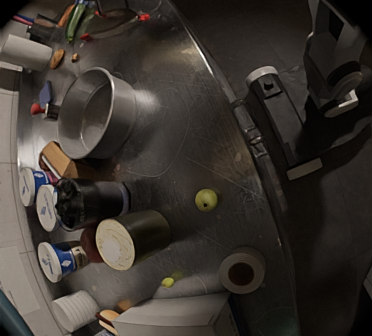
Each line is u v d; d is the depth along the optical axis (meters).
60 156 0.381
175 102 0.356
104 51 0.448
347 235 0.889
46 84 0.566
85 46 0.492
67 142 0.421
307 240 1.007
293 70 0.878
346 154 0.902
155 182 0.375
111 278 0.434
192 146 0.343
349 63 0.351
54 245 0.410
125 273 0.413
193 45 0.340
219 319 0.236
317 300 0.939
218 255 0.324
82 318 0.405
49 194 0.364
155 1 0.381
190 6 1.311
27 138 0.595
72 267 0.418
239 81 1.178
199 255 0.338
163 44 0.368
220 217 0.323
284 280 0.274
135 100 0.391
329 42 0.350
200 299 0.319
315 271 0.969
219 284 0.322
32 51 0.521
